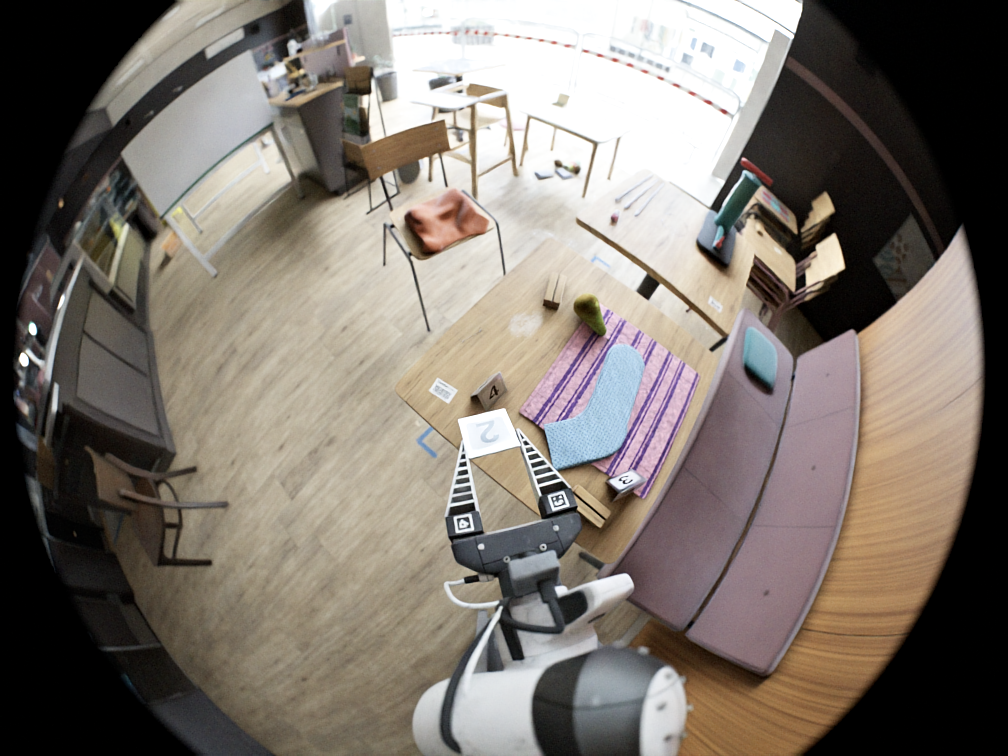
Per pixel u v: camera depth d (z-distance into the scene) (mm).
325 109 1327
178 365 1404
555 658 162
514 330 705
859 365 596
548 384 654
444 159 2178
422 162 2075
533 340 697
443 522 1196
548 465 332
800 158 986
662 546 763
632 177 1000
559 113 1673
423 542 1157
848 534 348
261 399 1358
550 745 57
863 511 332
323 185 1865
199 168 1027
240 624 839
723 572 803
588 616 170
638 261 821
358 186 2041
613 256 1785
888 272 757
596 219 872
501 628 191
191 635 664
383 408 1377
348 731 646
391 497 1225
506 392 648
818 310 1597
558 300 708
